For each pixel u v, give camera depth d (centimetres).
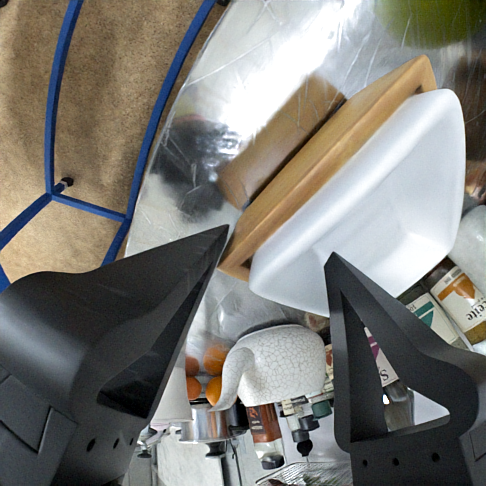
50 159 53.0
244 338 19.8
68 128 61.4
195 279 5.2
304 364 15.4
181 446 86.6
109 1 33.2
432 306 20.7
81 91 53.5
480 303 14.3
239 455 55.5
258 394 14.7
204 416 41.0
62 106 54.2
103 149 73.5
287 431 40.5
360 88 6.0
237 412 46.1
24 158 60.8
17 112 46.2
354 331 6.0
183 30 49.2
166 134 6.3
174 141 6.5
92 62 47.5
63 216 89.1
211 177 7.9
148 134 59.2
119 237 70.1
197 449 71.6
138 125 71.3
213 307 15.1
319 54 5.0
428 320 19.8
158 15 42.8
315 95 6.1
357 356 5.5
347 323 6.2
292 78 5.6
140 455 54.3
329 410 25.2
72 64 44.7
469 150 8.7
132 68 54.5
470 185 11.5
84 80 51.0
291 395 14.0
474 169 10.2
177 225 9.2
